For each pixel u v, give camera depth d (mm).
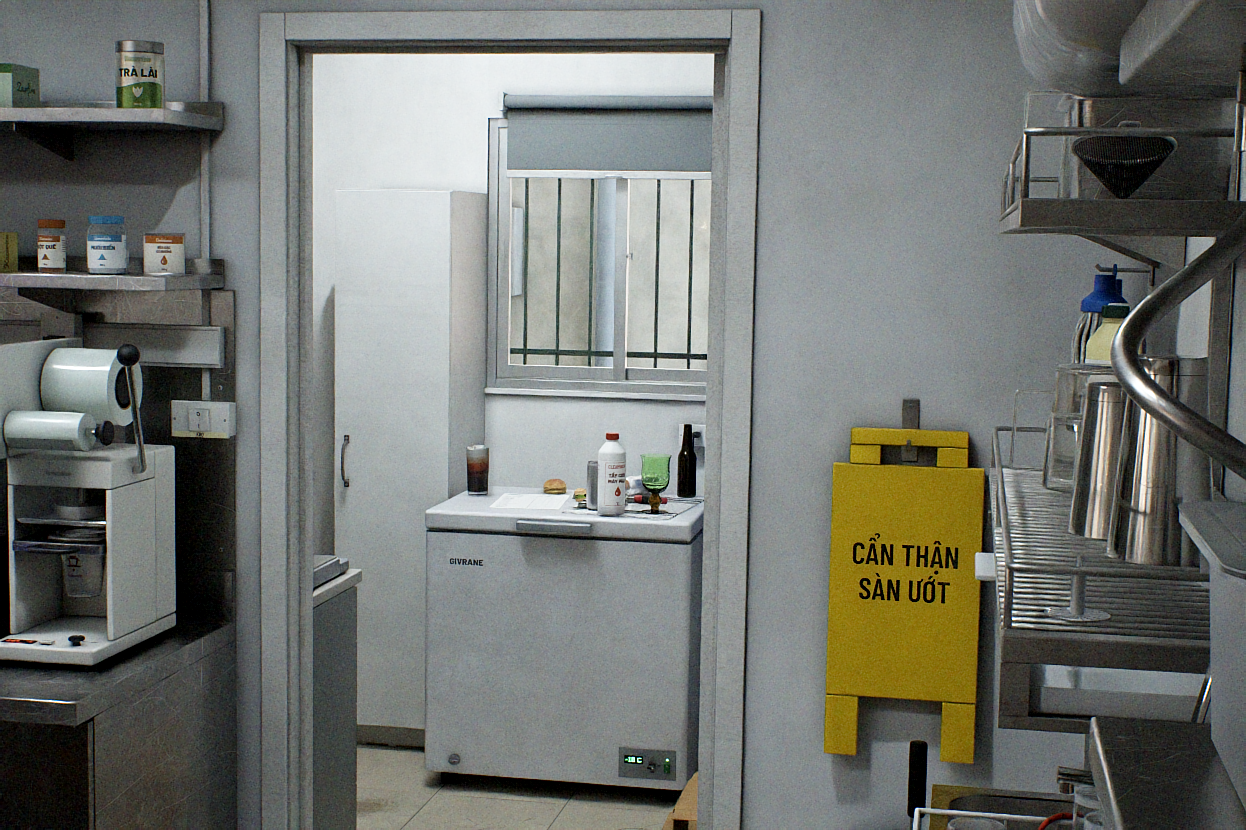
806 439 3250
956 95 3141
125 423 3262
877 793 3288
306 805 3568
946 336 3184
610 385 5912
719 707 3318
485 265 5922
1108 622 1272
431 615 5280
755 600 3297
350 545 5673
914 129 3161
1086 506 1641
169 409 3480
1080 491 1650
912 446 3211
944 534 3182
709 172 5736
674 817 4567
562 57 5818
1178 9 542
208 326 3428
